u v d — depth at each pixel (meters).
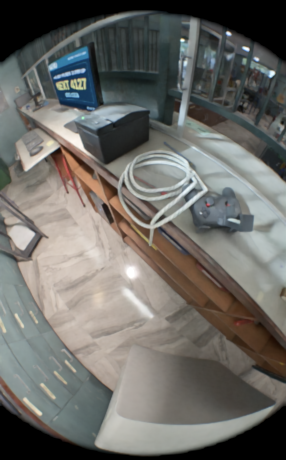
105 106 0.341
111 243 1.370
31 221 1.329
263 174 0.414
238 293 0.279
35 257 1.311
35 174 1.804
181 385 0.493
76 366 0.781
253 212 0.348
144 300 1.173
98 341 1.024
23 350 0.510
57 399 0.358
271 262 0.291
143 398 0.351
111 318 1.111
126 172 0.367
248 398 0.273
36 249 1.345
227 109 0.282
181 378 0.573
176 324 1.086
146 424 0.195
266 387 0.617
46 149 0.706
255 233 0.323
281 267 0.284
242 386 0.414
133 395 0.361
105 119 0.308
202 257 0.311
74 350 0.973
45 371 0.507
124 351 0.994
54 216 1.496
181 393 0.414
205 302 0.796
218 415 0.208
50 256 1.318
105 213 1.136
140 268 1.280
